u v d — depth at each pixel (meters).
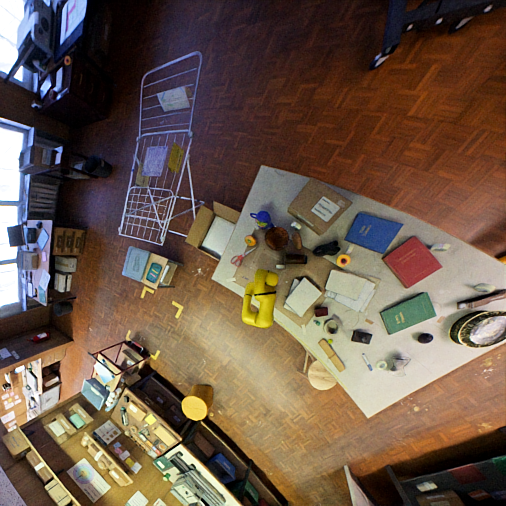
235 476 1.990
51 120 0.827
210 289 1.518
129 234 1.808
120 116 0.670
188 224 1.254
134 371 2.750
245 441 1.904
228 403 1.947
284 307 0.666
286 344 1.122
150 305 2.206
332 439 0.889
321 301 0.459
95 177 1.459
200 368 2.083
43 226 1.905
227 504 1.580
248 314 0.695
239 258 0.750
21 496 1.895
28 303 3.439
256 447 1.785
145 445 2.434
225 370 1.819
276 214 0.405
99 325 3.125
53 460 2.247
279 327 1.118
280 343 1.172
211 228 1.035
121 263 2.158
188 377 2.284
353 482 0.602
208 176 0.761
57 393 5.545
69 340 3.899
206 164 0.683
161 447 2.156
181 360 2.255
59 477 2.120
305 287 0.492
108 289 2.574
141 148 0.890
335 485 0.861
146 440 2.388
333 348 0.492
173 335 2.174
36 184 1.646
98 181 1.514
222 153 0.525
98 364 2.449
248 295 0.676
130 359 2.596
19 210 1.949
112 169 1.279
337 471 0.844
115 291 2.501
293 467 1.362
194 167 0.771
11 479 1.999
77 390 4.832
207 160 0.649
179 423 2.362
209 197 0.910
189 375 2.258
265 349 1.333
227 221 0.887
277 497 1.616
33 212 2.126
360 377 0.380
